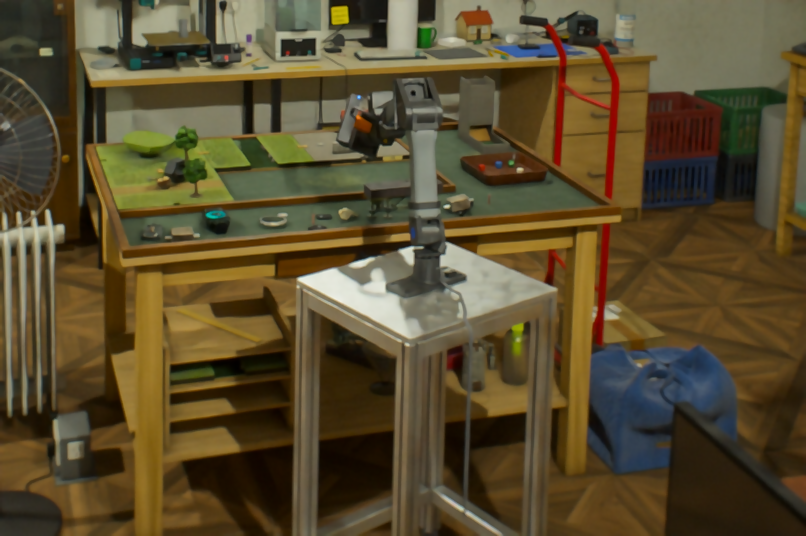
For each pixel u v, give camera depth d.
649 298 4.728
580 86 5.367
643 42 6.111
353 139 3.165
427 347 2.550
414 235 2.772
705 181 5.922
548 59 5.276
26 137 2.933
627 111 5.461
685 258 5.154
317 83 5.633
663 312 4.603
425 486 3.150
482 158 3.715
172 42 4.879
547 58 5.296
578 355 3.417
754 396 3.982
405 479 2.568
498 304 2.689
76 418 3.472
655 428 3.479
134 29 5.334
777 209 5.497
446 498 3.100
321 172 3.619
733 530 1.646
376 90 5.727
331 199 3.358
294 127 5.638
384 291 2.743
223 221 3.090
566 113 5.371
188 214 3.234
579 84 5.364
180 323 3.320
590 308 3.401
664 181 5.754
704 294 4.784
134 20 5.327
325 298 2.723
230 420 3.289
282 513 3.268
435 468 3.135
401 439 2.576
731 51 6.274
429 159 2.774
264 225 3.143
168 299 4.606
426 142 2.771
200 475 3.438
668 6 6.116
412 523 2.604
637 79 5.447
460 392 3.471
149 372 3.046
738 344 4.355
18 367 3.714
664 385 3.507
